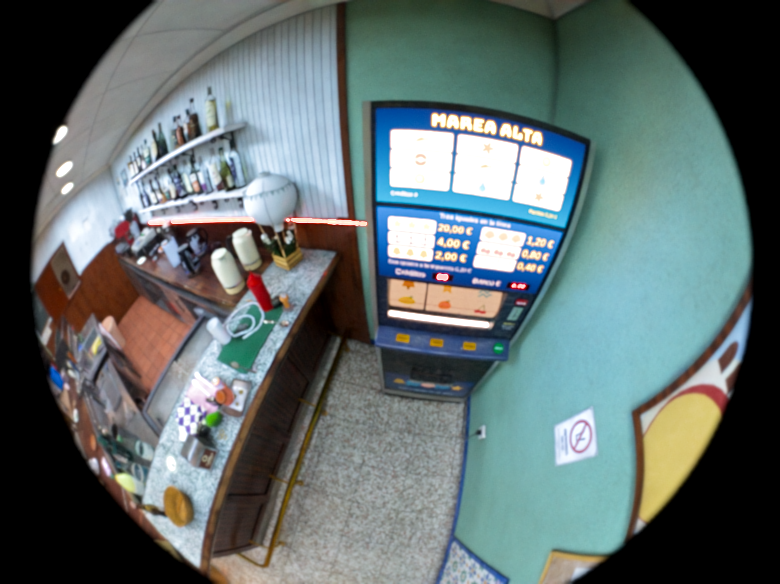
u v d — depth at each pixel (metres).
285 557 0.399
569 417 0.421
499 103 0.685
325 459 1.191
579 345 0.493
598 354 0.395
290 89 0.772
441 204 0.600
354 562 0.484
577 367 0.472
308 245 1.406
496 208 0.570
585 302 0.505
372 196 0.627
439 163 0.535
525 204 0.541
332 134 0.918
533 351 0.784
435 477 1.092
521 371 0.845
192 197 1.155
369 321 1.814
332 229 1.288
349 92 0.771
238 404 0.612
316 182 1.103
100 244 1.295
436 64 0.632
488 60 0.565
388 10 0.468
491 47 0.518
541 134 0.418
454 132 0.478
